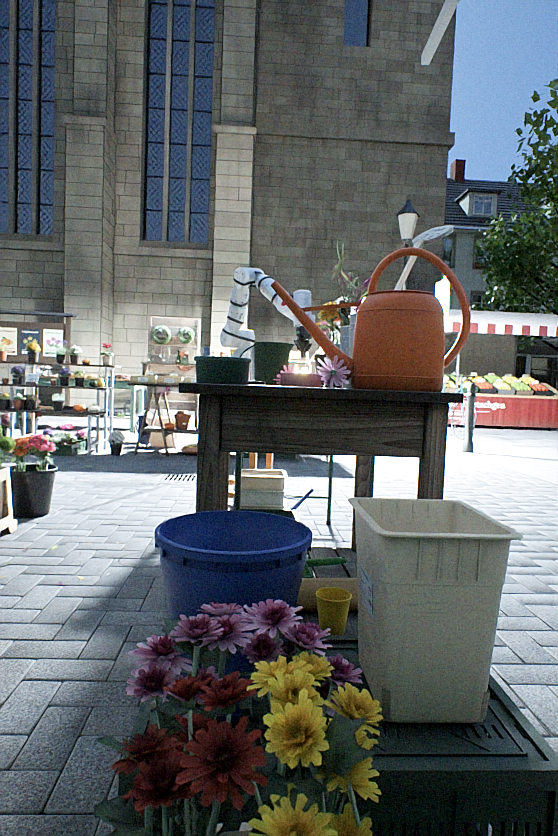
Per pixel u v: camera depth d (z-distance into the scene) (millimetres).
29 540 2608
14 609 1834
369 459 1815
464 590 781
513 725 825
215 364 1138
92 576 2165
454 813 721
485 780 714
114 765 387
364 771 377
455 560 773
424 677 794
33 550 2462
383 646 798
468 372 14316
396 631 784
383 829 720
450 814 723
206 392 1065
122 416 8165
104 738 391
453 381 12245
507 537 763
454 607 783
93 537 2699
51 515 3092
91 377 8002
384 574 781
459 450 7325
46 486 3044
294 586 806
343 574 1611
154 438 6382
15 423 8743
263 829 340
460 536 759
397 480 4719
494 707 870
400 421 1134
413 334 1121
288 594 795
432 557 771
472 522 920
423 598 779
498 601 791
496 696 895
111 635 1676
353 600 1316
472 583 779
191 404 8442
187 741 415
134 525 2950
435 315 1134
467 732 803
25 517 3009
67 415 8072
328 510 3101
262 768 440
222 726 382
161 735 411
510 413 11857
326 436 1128
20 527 2822
